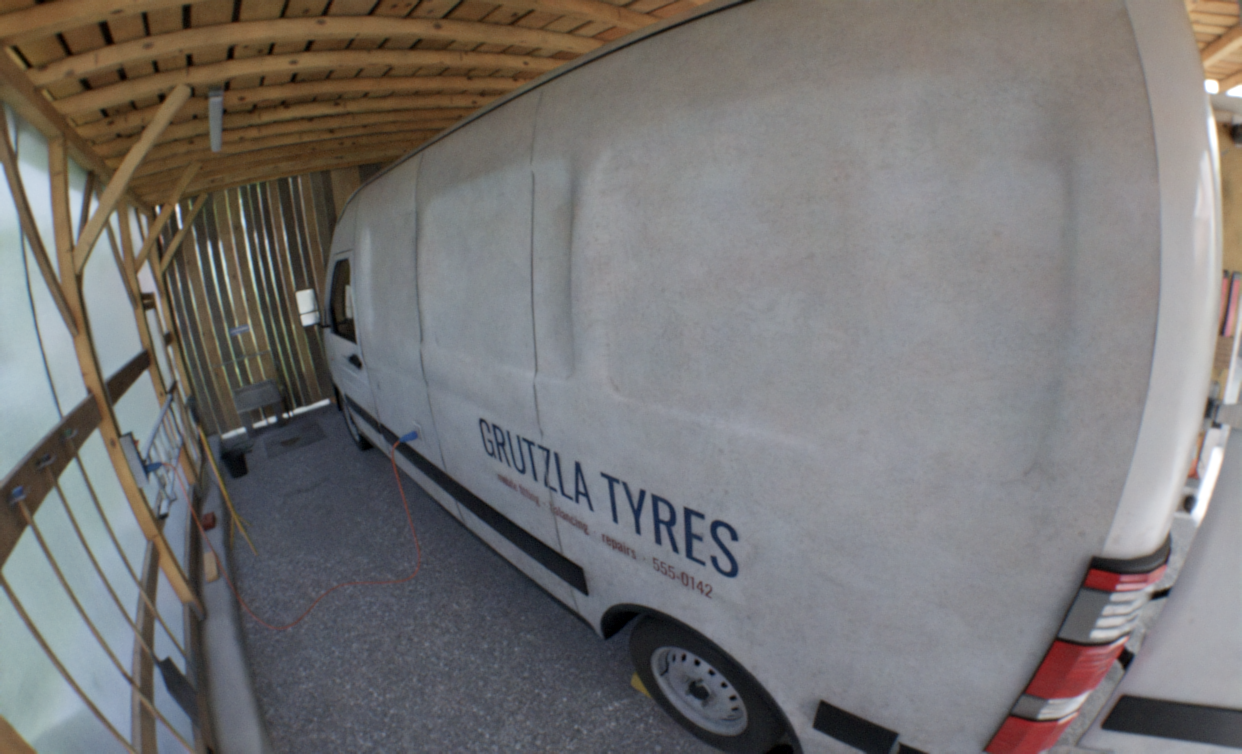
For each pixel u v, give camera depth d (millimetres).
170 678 1178
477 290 1762
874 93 697
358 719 1672
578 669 1989
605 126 1181
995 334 627
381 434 3378
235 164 3818
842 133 766
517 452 1763
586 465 1453
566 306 1388
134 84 1475
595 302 1273
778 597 1032
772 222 897
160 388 3196
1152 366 428
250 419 5176
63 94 1154
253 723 1450
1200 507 1687
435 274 2030
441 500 2754
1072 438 537
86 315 1552
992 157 586
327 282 3738
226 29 1466
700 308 1051
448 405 2149
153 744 801
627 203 1168
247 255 5199
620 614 1768
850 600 887
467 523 2524
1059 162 507
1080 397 523
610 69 1174
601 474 1403
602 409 1331
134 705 860
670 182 1065
